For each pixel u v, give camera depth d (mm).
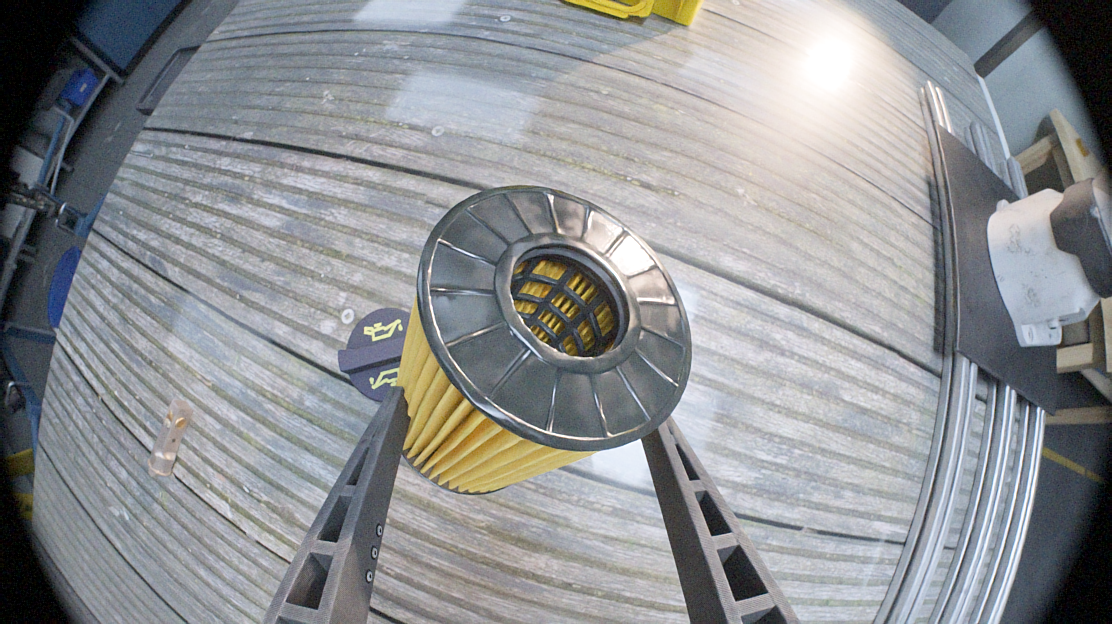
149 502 230
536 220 102
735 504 251
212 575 223
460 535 244
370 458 89
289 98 315
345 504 80
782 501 251
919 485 251
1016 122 578
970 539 224
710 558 68
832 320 279
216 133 308
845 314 280
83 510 216
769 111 318
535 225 101
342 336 269
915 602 202
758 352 273
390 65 320
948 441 237
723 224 292
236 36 345
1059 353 456
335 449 253
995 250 253
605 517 249
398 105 309
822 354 273
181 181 297
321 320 271
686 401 265
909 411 265
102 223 288
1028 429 245
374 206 289
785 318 278
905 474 254
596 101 312
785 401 266
